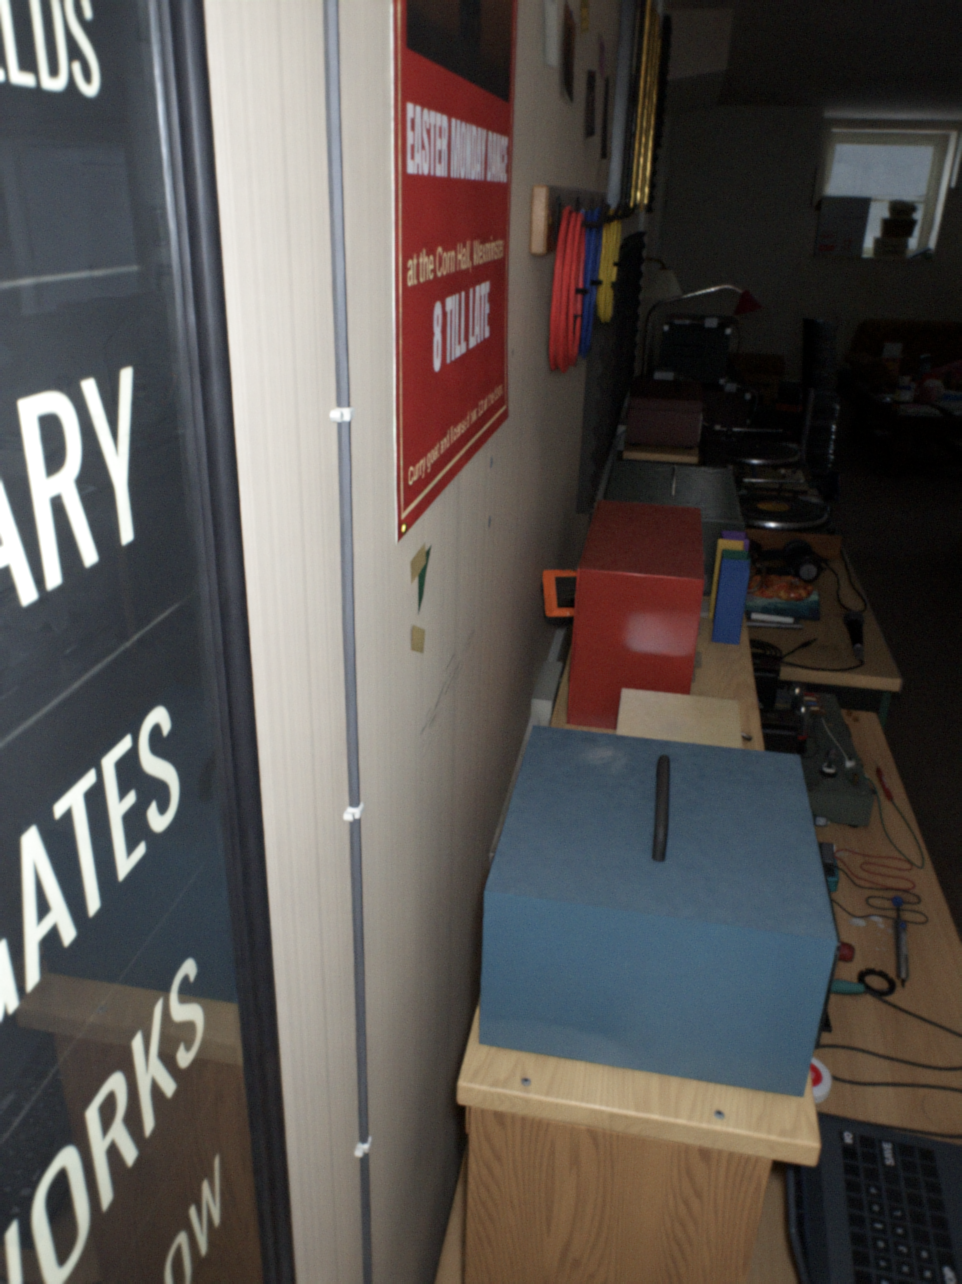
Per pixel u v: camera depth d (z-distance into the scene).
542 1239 0.794
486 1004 0.753
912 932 1.503
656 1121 0.721
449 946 1.028
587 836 0.775
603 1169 0.751
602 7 1.607
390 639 0.659
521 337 1.099
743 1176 0.728
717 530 1.639
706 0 4.169
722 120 8.770
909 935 1.497
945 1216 1.062
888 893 1.587
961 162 9.515
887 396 7.617
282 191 0.409
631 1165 0.744
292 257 0.427
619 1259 0.787
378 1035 0.742
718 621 1.483
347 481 0.515
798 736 1.835
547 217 1.075
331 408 0.496
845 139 10.014
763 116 8.701
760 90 7.476
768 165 8.841
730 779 0.857
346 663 0.556
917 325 9.138
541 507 1.459
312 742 0.519
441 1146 1.112
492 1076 0.750
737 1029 0.719
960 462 7.084
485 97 0.782
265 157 0.389
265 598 0.435
